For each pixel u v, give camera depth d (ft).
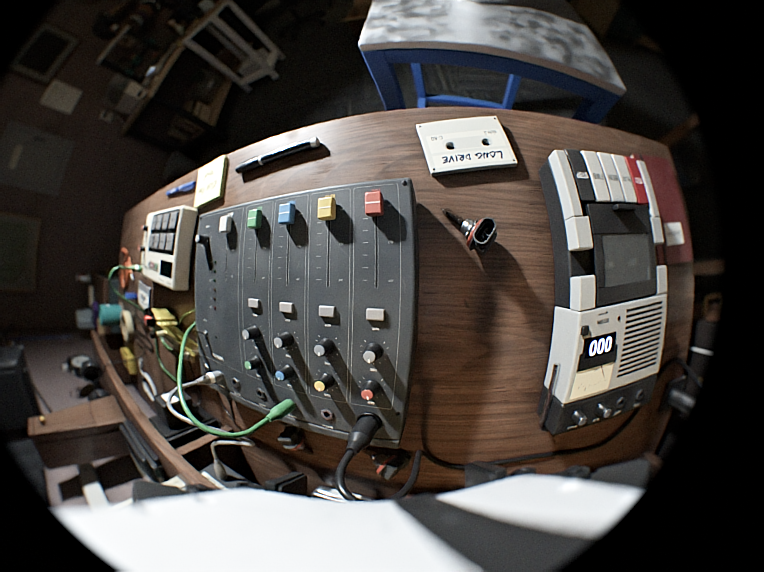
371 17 0.716
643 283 0.221
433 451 0.573
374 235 0.589
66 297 2.276
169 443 0.642
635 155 0.277
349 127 0.827
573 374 0.312
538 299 0.518
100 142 2.762
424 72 3.118
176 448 0.666
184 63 4.311
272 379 0.670
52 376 0.911
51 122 1.337
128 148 3.601
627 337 0.233
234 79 4.245
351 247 0.609
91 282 2.713
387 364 0.542
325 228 0.643
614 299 0.278
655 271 0.194
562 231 0.428
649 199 0.207
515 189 0.575
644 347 0.186
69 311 2.307
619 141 0.333
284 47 4.814
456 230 0.651
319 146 0.869
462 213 0.647
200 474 0.489
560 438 0.361
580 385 0.292
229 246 0.789
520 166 0.566
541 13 0.333
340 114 3.686
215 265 0.814
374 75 0.931
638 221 0.238
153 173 4.545
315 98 3.966
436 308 0.654
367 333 0.571
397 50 0.712
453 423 0.570
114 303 1.982
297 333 0.647
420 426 0.613
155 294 1.343
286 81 4.417
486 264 0.605
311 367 0.621
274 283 0.692
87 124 2.253
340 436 0.562
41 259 1.704
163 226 1.087
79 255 2.669
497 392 0.530
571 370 0.320
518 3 0.381
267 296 0.699
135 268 1.160
